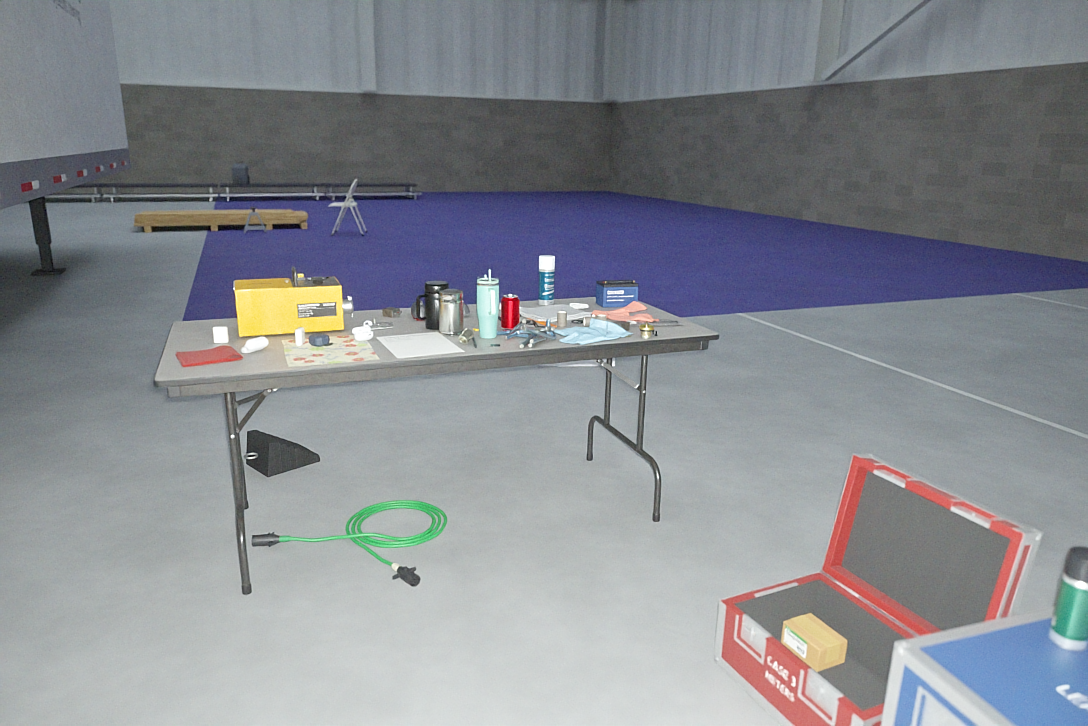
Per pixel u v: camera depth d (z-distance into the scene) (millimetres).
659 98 19868
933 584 1976
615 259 9550
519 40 21069
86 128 6854
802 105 14913
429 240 11007
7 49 4610
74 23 6747
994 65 11105
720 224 13976
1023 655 1523
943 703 1449
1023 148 10804
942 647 1543
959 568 1916
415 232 11916
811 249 10822
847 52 13408
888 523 2106
